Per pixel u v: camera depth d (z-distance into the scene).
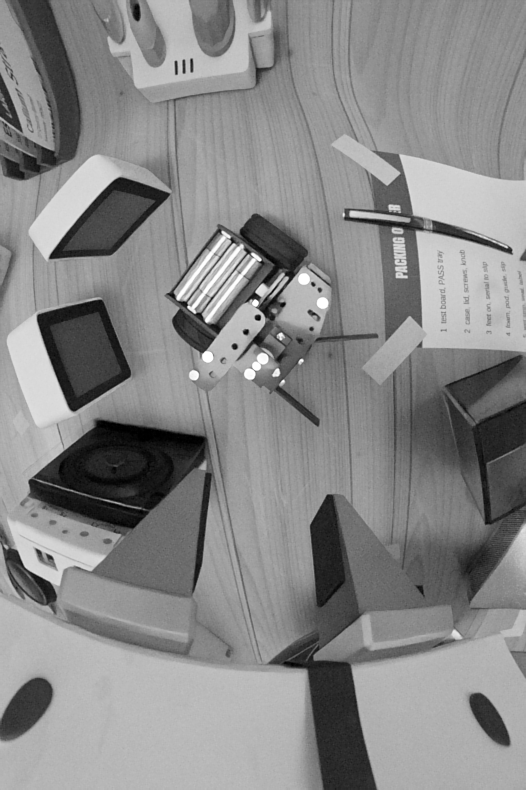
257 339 0.246
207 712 0.051
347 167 0.233
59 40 0.218
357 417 0.291
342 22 0.189
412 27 0.185
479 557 0.303
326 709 0.053
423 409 0.280
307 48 0.195
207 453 0.319
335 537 0.111
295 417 0.298
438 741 0.052
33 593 0.281
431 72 0.189
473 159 0.203
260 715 0.053
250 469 0.317
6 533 0.414
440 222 0.225
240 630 0.384
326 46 0.193
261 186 0.248
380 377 0.278
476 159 0.202
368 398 0.285
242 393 0.299
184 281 0.227
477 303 0.248
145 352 0.301
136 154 0.249
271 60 0.193
